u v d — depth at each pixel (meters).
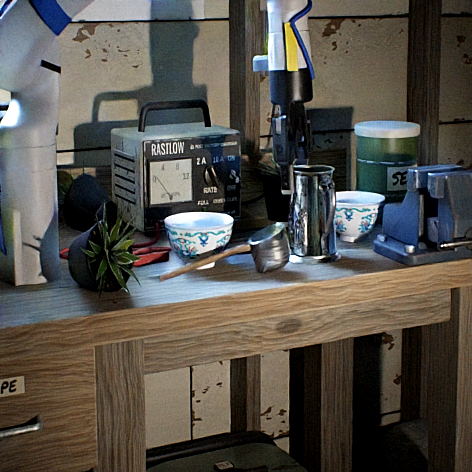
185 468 2.032
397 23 2.433
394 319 1.735
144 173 1.861
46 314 1.431
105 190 2.047
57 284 1.584
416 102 2.434
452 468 1.816
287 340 1.644
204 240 1.631
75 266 1.531
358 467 2.557
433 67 2.388
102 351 1.477
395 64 2.446
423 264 1.678
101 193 1.869
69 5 1.485
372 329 1.717
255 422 2.299
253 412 2.293
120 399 1.500
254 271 1.650
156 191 1.878
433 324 1.841
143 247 1.819
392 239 1.776
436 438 1.856
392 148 1.935
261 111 2.301
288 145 1.668
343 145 2.411
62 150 2.113
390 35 2.428
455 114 2.545
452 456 1.813
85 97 2.114
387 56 2.433
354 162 2.431
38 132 1.558
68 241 1.869
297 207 1.696
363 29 2.393
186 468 2.032
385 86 2.441
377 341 2.533
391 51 2.436
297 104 1.704
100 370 1.479
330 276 1.617
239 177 1.961
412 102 2.450
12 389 1.410
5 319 1.410
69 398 1.450
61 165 2.111
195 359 1.574
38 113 1.577
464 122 2.569
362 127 1.955
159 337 1.542
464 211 1.620
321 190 1.673
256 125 2.200
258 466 1.917
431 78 2.389
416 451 2.256
